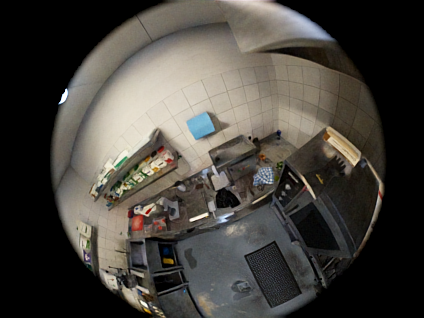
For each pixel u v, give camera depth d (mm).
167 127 865
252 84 822
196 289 729
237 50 529
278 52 150
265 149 1337
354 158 213
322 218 289
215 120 998
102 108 401
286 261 765
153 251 914
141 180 915
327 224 241
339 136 333
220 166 873
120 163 685
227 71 678
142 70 418
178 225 1009
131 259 657
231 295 560
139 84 491
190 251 1392
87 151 482
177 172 1276
